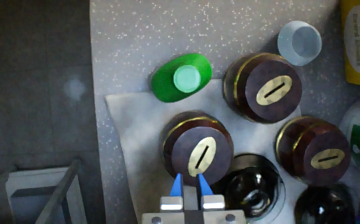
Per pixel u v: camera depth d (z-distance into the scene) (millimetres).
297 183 653
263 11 612
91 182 1533
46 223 874
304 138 536
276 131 637
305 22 622
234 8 606
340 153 532
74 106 1489
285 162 571
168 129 540
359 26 568
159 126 614
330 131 526
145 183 623
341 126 642
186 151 506
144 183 622
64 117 1489
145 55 600
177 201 250
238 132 630
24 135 1479
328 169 533
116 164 615
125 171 618
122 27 590
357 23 572
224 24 607
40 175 1357
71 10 1441
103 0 581
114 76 598
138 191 623
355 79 605
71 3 1438
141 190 623
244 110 525
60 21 1442
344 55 634
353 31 589
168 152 511
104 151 610
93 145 1516
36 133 1484
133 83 603
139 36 595
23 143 1482
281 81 509
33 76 1455
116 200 622
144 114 609
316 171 530
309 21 622
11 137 1473
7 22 1415
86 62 1474
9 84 1447
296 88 512
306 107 640
